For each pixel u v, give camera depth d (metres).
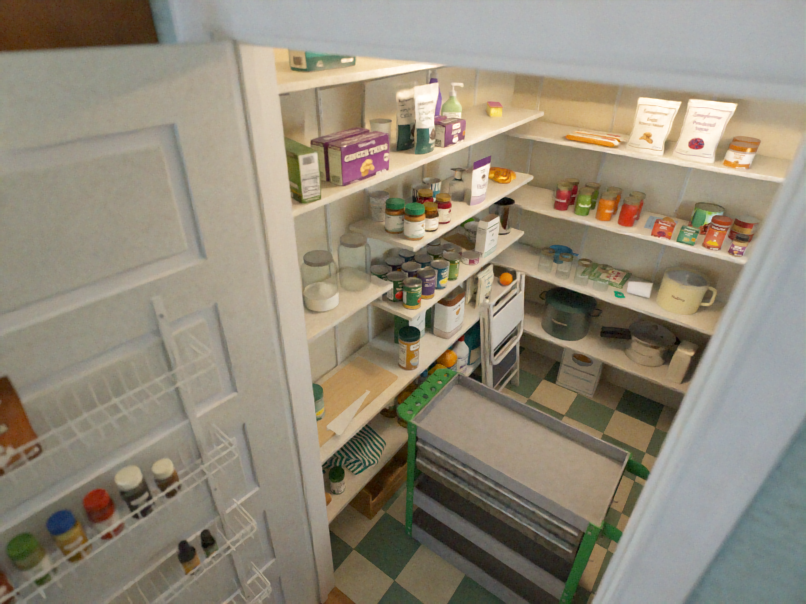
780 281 0.482
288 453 1.365
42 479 0.862
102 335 0.842
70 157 0.717
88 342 0.829
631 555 0.773
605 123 2.470
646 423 2.818
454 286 2.126
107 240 0.794
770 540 0.622
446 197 1.867
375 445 2.211
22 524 0.861
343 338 2.146
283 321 1.203
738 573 0.672
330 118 1.642
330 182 1.378
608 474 1.646
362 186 1.386
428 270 2.010
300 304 1.249
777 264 0.479
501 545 1.762
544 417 1.813
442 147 1.718
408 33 0.608
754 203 2.238
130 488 0.918
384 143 1.422
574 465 1.675
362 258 2.060
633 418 2.850
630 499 2.389
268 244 1.082
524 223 2.988
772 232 0.509
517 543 1.855
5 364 0.746
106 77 0.707
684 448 0.629
